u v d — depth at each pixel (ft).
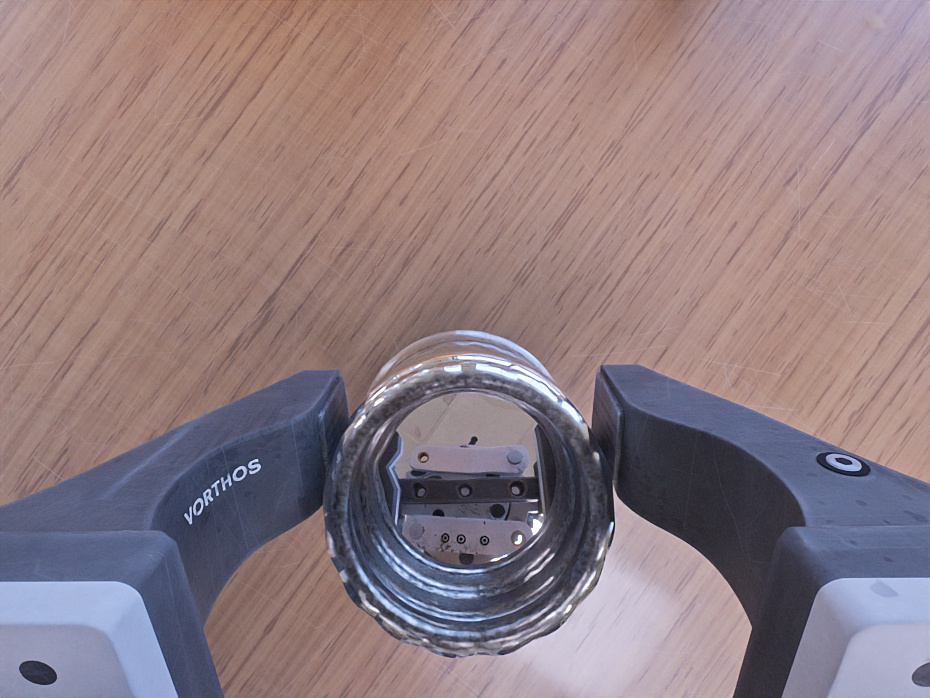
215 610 0.576
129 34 0.587
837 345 0.574
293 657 0.574
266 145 0.583
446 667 0.573
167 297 0.582
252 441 0.281
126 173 0.585
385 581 0.317
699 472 0.277
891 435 0.572
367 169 0.582
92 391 0.581
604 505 0.295
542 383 0.298
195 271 0.582
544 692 0.571
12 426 0.581
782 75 0.579
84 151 0.585
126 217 0.584
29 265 0.584
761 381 0.574
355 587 0.296
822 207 0.576
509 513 0.340
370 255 0.580
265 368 0.580
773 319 0.575
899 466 0.571
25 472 0.581
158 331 0.581
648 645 0.571
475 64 0.583
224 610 0.576
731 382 0.574
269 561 0.576
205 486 0.260
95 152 0.585
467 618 0.314
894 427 0.572
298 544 0.576
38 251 0.584
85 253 0.584
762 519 0.240
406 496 0.341
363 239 0.581
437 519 0.341
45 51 0.588
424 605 0.319
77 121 0.586
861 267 0.575
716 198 0.578
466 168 0.581
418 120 0.582
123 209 0.584
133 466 0.250
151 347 0.581
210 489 0.263
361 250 0.581
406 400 0.297
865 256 0.575
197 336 0.581
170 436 0.279
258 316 0.581
